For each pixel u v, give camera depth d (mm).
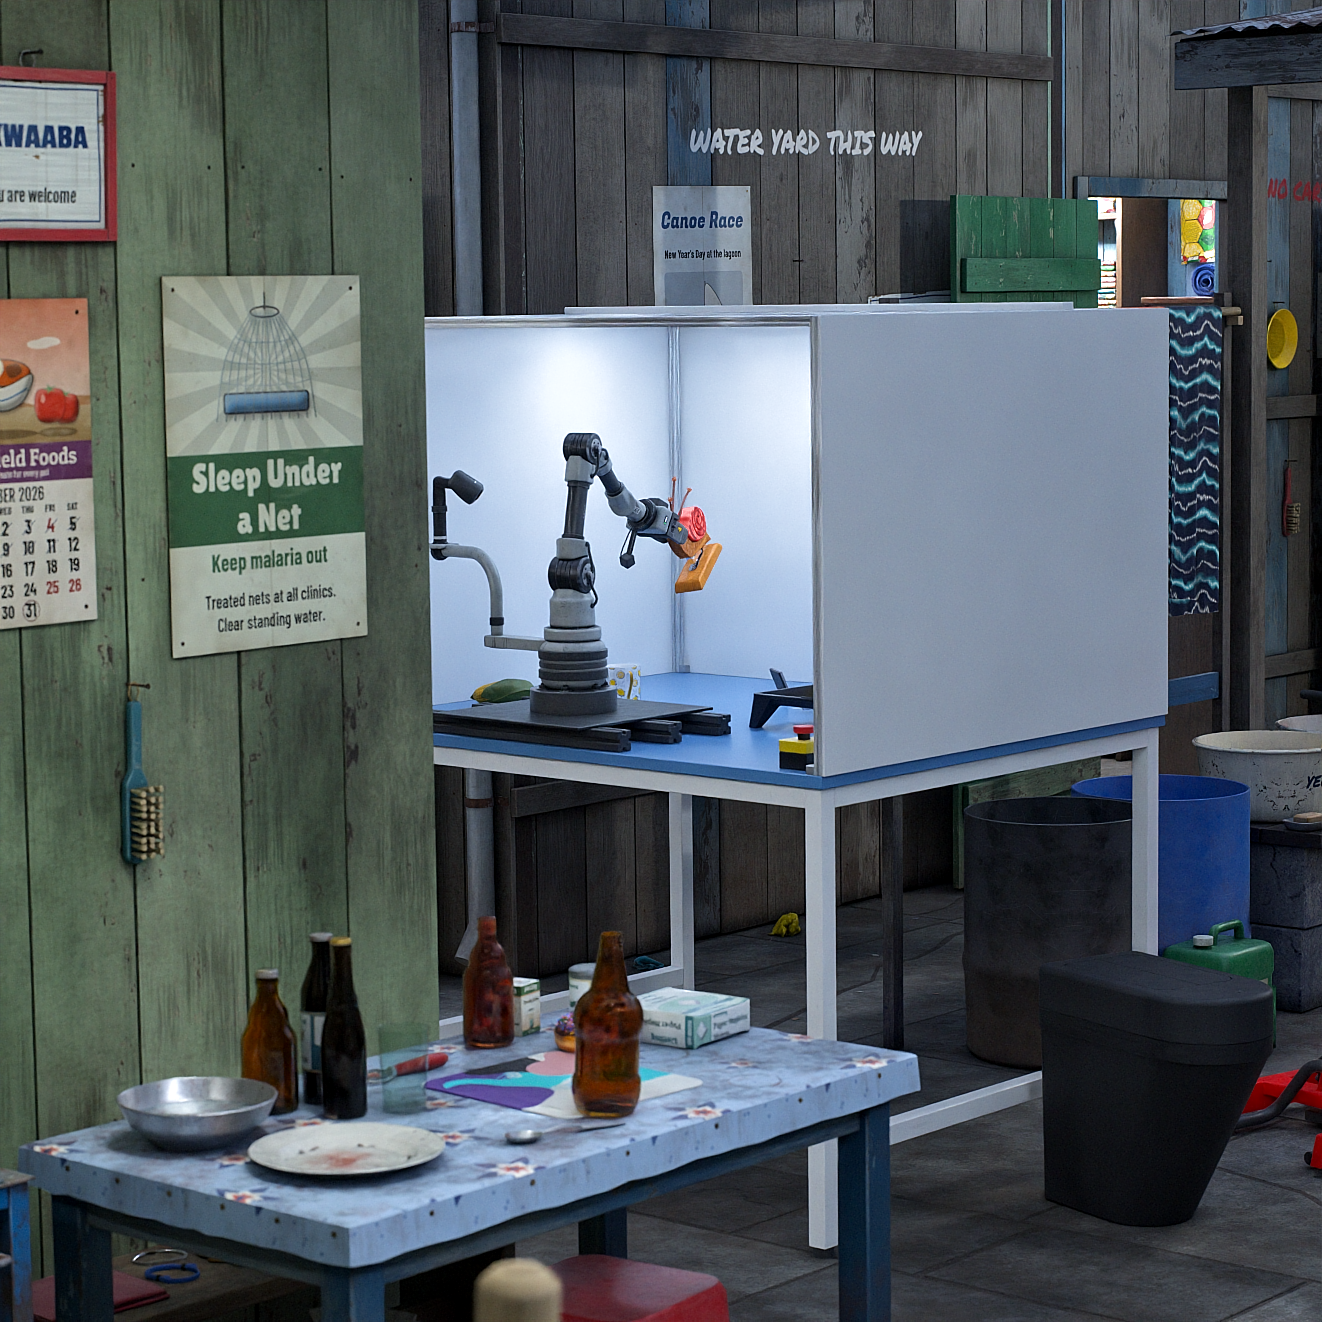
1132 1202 6431
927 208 9964
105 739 4835
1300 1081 7127
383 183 5190
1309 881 8290
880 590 6225
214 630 4973
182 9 4861
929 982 8759
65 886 4795
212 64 4911
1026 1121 7278
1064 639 6679
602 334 7624
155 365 4863
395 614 5267
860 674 6196
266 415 5027
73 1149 4205
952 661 6406
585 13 8765
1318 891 8328
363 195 5159
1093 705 6770
